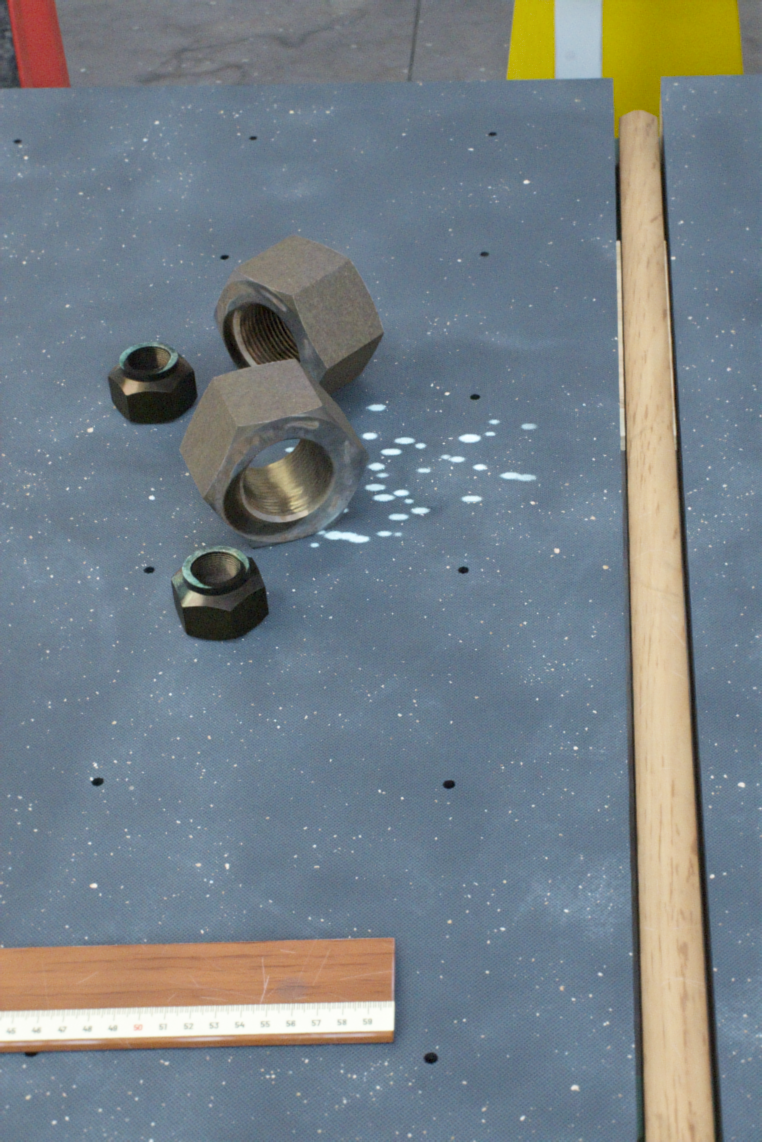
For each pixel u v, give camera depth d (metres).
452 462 1.159
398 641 1.049
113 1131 0.837
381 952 0.891
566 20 1.894
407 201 1.375
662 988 0.878
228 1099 0.846
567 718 1.001
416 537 1.111
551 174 1.392
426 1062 0.861
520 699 1.013
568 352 1.234
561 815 0.954
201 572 1.066
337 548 1.107
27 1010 0.877
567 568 1.085
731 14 2.680
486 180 1.390
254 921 0.915
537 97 1.474
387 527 1.119
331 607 1.071
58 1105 0.848
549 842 0.942
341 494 1.106
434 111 1.466
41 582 1.099
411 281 1.302
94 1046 0.865
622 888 0.919
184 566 1.054
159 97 1.503
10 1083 0.858
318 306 1.163
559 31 1.901
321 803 0.967
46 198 1.402
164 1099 0.847
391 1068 0.853
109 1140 0.834
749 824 0.943
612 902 0.913
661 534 1.103
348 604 1.072
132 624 1.070
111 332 1.275
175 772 0.988
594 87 1.480
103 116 1.486
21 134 1.472
